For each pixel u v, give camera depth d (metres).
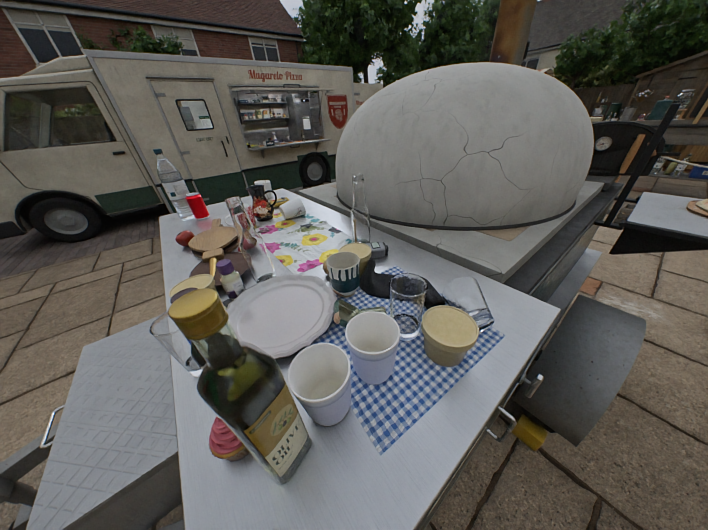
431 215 0.852
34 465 0.792
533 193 0.779
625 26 8.984
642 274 2.073
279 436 0.239
